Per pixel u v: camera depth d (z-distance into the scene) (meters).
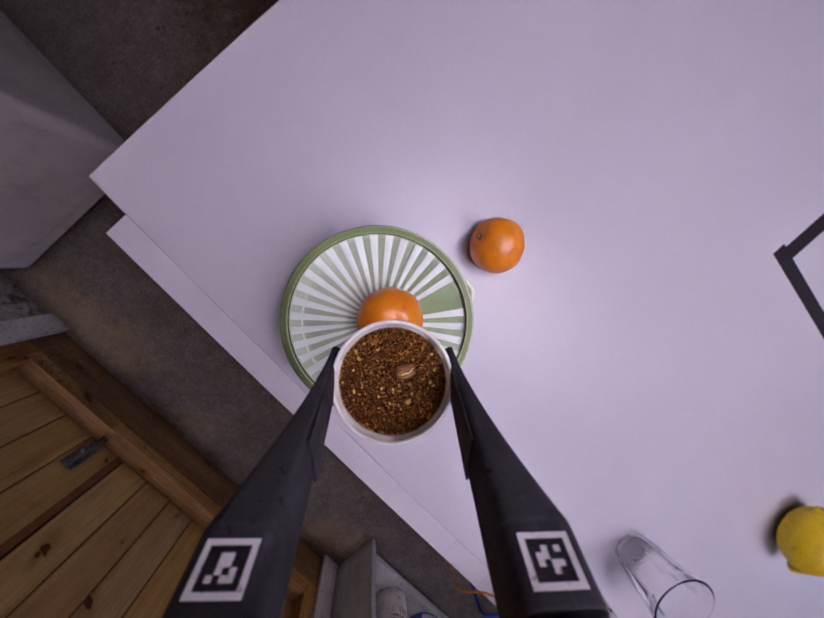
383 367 0.184
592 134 0.391
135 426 1.073
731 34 0.389
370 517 1.316
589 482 0.459
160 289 1.119
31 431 0.872
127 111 1.033
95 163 0.904
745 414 0.468
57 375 0.978
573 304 0.419
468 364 0.417
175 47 1.021
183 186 0.357
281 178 0.365
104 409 1.023
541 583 0.083
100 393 1.054
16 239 0.911
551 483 0.453
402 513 0.441
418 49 0.359
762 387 0.464
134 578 0.827
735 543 0.501
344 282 0.319
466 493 0.443
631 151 0.398
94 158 0.889
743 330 0.448
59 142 0.781
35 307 1.074
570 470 0.453
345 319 0.325
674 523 0.484
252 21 1.031
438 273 0.324
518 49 0.369
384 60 0.358
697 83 0.394
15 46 0.835
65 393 0.970
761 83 0.401
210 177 0.358
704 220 0.420
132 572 0.833
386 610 1.189
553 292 0.414
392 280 0.323
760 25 0.391
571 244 0.407
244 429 1.216
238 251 0.372
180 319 1.139
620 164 0.399
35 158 0.769
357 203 0.377
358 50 0.354
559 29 0.370
